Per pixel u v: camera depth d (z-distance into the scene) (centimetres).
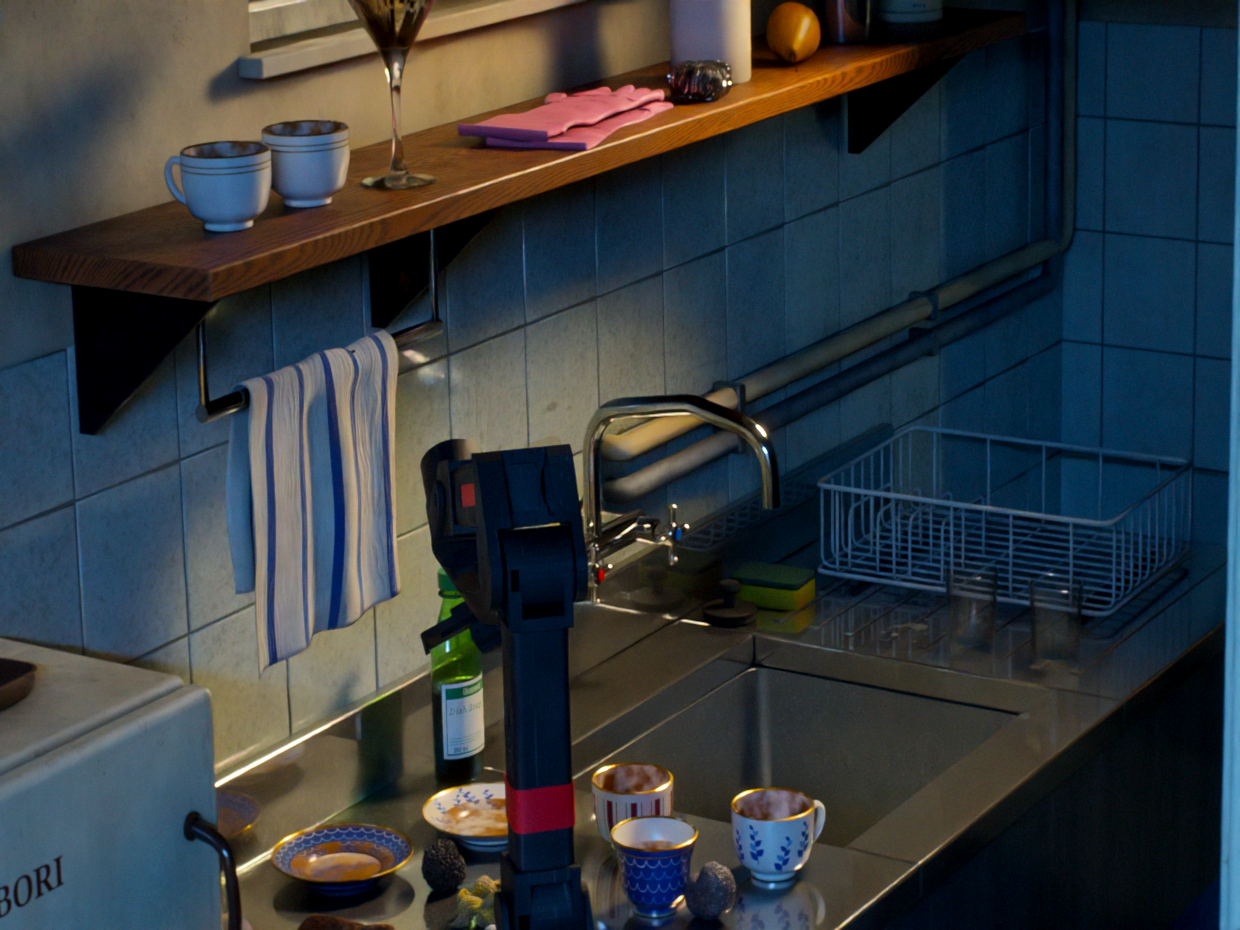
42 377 283.9
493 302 345.9
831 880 306.0
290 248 276.1
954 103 441.7
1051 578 394.6
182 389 301.1
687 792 366.4
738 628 379.4
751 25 390.6
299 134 296.4
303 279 315.9
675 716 362.9
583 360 363.2
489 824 320.2
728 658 372.6
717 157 385.6
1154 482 478.3
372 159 315.2
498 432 349.2
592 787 313.5
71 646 290.7
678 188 378.1
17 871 227.6
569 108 331.0
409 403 333.9
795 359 401.8
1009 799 326.7
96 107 287.4
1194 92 463.0
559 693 263.1
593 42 359.4
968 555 399.1
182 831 243.6
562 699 263.3
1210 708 379.4
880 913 302.4
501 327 347.8
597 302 364.8
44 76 281.0
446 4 337.2
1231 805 66.4
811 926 295.8
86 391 286.6
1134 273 473.7
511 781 265.4
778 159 399.0
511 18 339.3
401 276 322.3
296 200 291.7
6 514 281.5
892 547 408.1
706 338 387.4
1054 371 480.8
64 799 231.3
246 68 304.0
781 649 375.8
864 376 417.4
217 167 278.8
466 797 324.9
